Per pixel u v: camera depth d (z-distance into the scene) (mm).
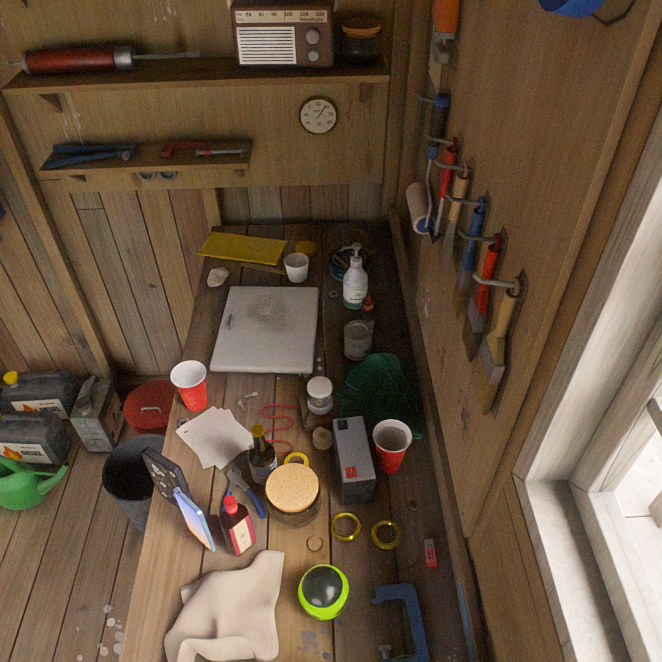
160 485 1088
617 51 422
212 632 930
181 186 1747
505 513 776
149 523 1095
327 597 912
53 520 2031
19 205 1844
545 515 668
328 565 963
